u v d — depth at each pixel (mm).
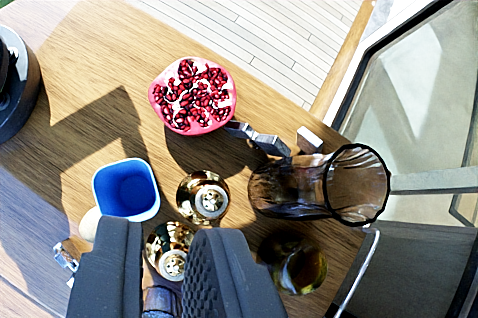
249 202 409
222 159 409
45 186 349
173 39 415
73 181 360
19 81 314
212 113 362
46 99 363
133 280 52
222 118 363
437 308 540
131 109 389
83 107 375
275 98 438
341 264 428
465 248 564
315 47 1470
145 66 401
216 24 1364
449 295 532
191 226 387
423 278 633
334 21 1526
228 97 366
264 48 1401
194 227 388
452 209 1558
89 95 378
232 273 61
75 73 377
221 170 406
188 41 420
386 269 778
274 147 373
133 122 388
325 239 427
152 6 1305
